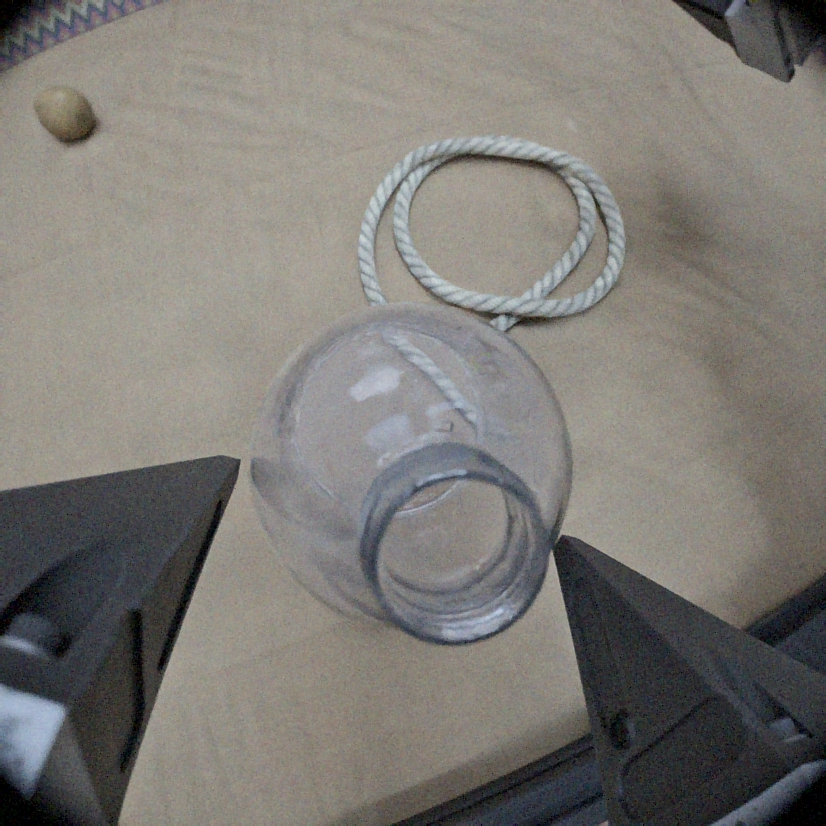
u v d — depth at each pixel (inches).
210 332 12.26
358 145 14.44
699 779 2.20
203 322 12.36
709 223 13.56
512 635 9.89
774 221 13.67
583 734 9.21
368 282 12.27
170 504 2.66
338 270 12.90
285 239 13.24
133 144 14.61
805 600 8.71
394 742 9.19
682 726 2.44
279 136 14.60
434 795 8.84
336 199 13.72
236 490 10.90
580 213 13.30
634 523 10.67
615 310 12.52
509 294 12.66
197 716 9.29
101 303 12.57
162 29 16.83
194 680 9.53
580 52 16.18
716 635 2.96
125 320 12.39
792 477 11.00
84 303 12.58
